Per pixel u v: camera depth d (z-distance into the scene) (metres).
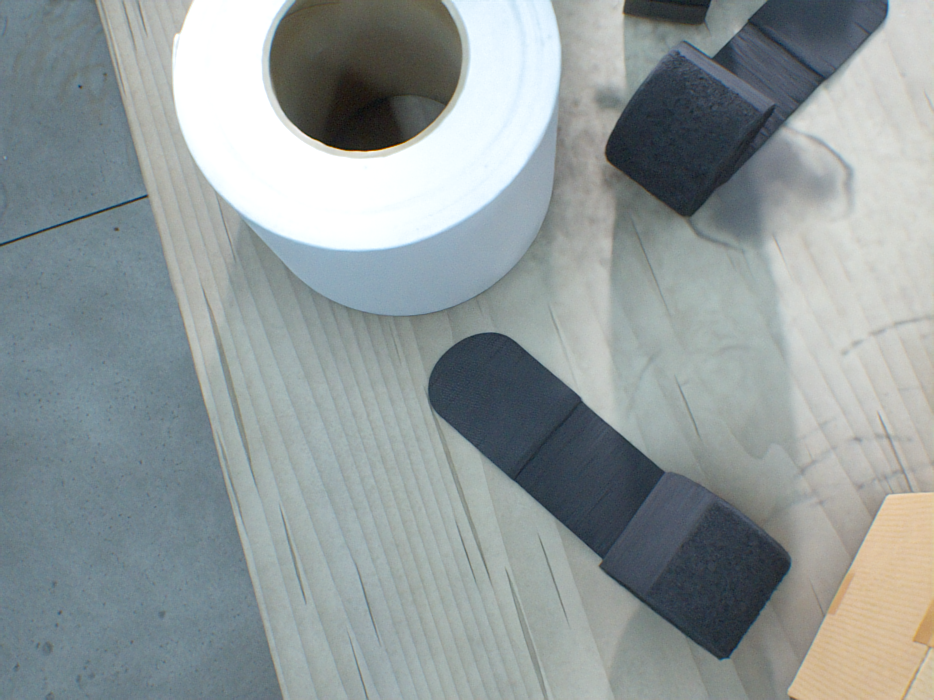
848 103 0.434
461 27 0.335
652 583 0.337
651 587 0.336
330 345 0.424
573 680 0.389
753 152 0.430
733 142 0.367
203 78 0.337
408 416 0.415
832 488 0.399
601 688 0.387
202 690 1.225
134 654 1.239
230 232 0.438
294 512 0.409
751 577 0.336
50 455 1.301
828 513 0.397
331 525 0.407
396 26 0.381
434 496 0.407
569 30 0.450
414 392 0.417
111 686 1.232
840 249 0.420
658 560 0.340
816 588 0.391
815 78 0.436
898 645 0.305
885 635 0.319
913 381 0.406
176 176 0.445
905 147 0.428
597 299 0.422
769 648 0.387
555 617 0.394
